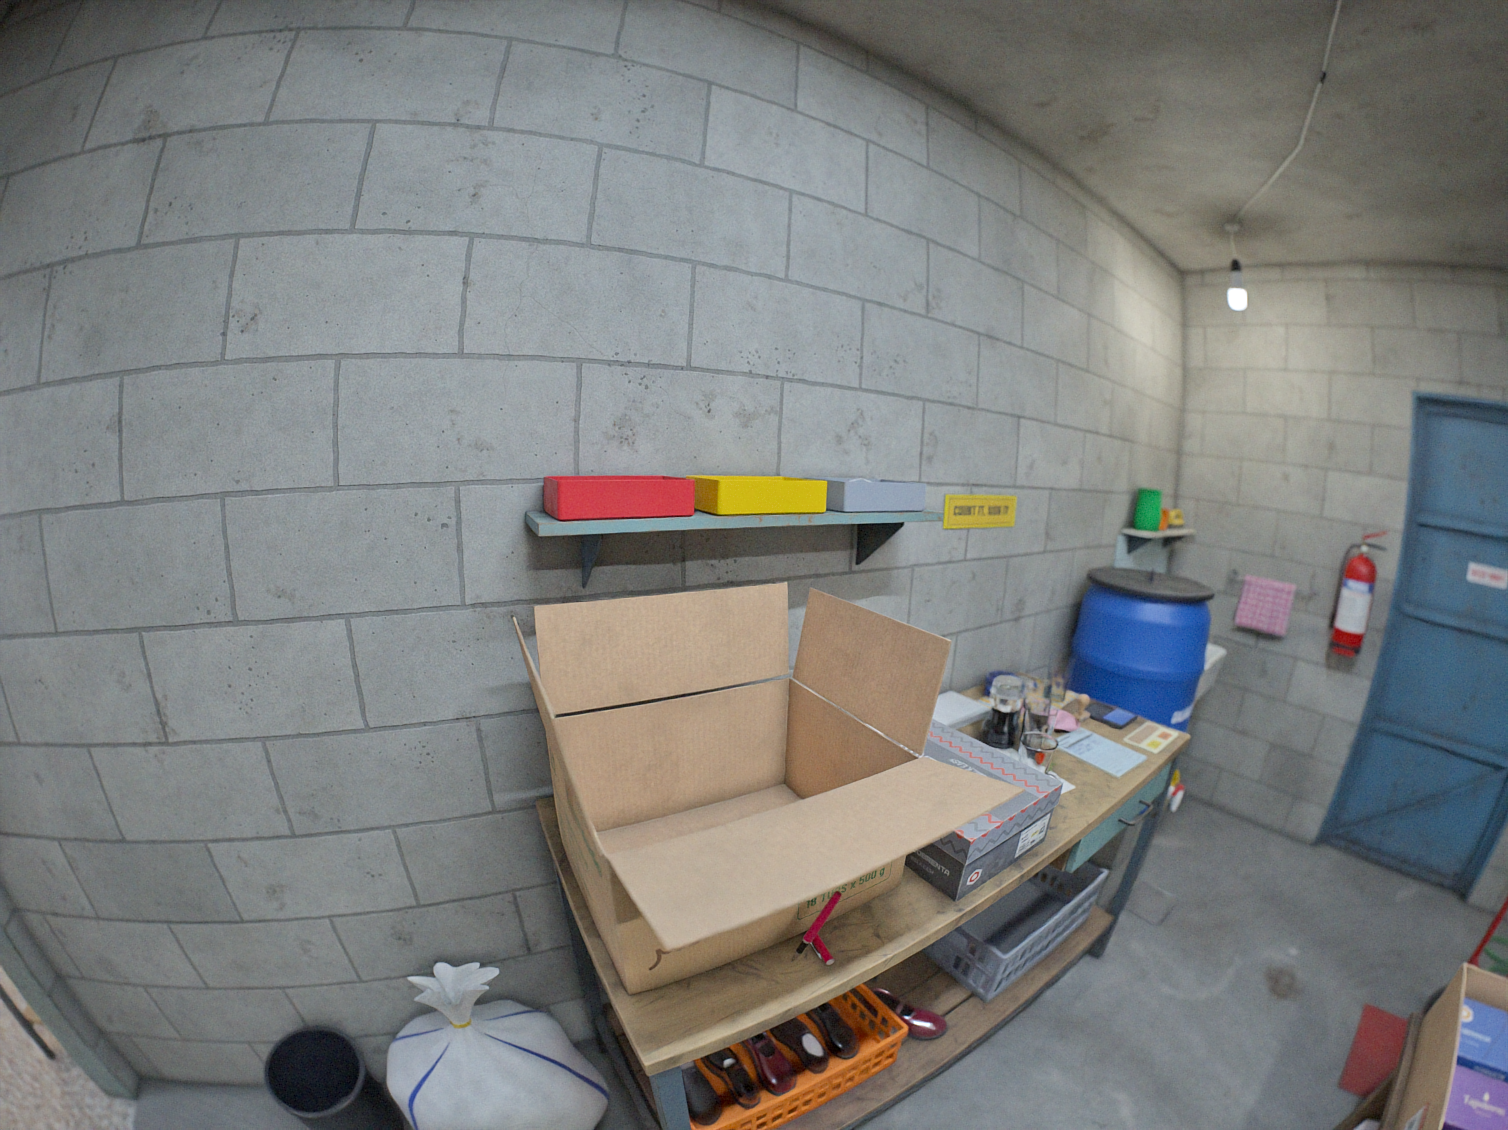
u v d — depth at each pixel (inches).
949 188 50.40
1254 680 80.14
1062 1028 45.76
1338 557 66.84
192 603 23.56
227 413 23.47
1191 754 90.22
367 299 27.21
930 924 28.47
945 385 54.10
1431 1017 16.74
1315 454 69.16
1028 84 43.64
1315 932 48.34
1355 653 60.58
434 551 32.56
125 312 17.54
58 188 10.84
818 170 42.24
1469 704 46.76
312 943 28.97
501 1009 33.51
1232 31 25.91
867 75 42.76
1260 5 21.33
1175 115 41.51
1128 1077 37.04
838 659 37.59
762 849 21.17
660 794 37.48
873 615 35.31
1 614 13.41
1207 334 83.30
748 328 41.81
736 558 44.84
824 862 19.86
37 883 13.04
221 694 25.12
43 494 15.54
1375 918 45.58
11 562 13.98
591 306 35.22
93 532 18.53
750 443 43.73
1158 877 69.02
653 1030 20.55
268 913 26.91
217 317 21.77
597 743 34.35
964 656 63.01
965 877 30.09
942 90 47.64
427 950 34.66
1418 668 55.84
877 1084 35.82
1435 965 31.41
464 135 27.66
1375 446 59.70
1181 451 91.10
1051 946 49.75
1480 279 37.47
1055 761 47.08
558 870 31.60
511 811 37.78
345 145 23.53
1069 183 61.82
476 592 34.49
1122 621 62.19
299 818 28.65
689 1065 35.15
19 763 13.81
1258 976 44.97
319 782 29.48
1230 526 83.94
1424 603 55.39
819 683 38.94
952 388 54.71
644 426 38.94
